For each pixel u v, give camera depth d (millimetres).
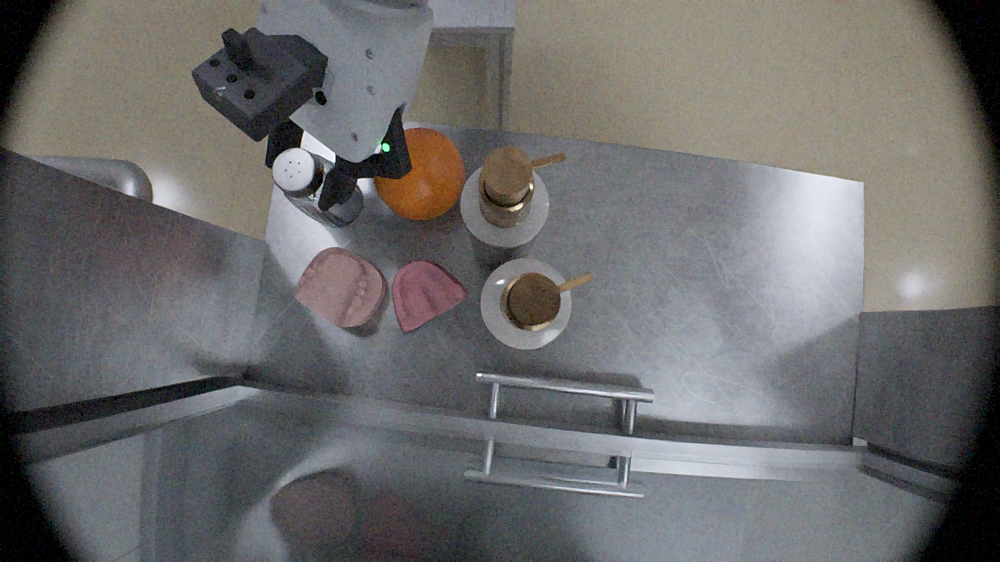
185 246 304
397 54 233
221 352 363
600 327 411
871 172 1409
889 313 372
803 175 427
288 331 411
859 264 416
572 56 1453
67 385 210
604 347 409
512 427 372
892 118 1433
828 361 406
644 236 420
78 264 214
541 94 1438
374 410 374
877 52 1462
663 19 1469
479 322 411
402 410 374
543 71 1447
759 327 410
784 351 407
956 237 1384
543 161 215
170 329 296
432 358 408
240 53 196
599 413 402
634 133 1423
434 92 1440
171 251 290
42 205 187
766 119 1429
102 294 233
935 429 301
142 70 1459
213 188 1407
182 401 301
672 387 404
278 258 418
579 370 406
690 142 1419
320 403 374
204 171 1414
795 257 417
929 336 324
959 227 1388
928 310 328
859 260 417
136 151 1424
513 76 1445
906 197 1400
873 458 353
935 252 1378
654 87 1441
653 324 411
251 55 204
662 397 403
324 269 393
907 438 329
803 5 1480
